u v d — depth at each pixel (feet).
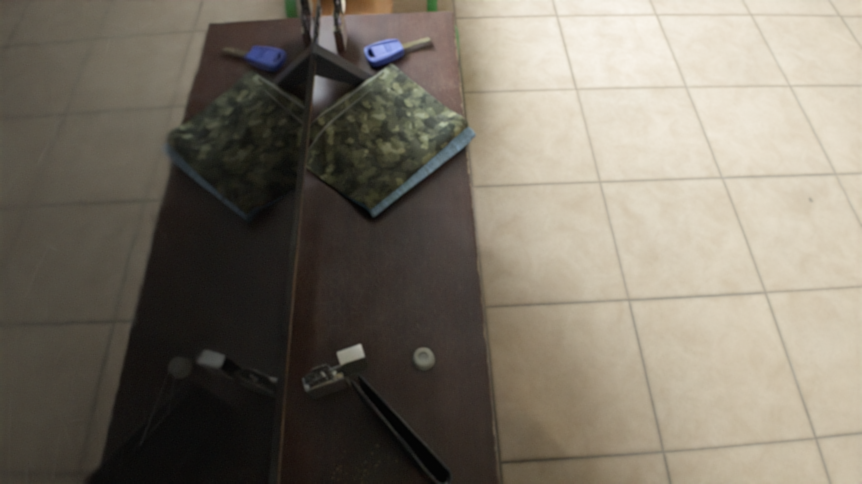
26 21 0.524
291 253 1.640
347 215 1.963
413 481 1.512
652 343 3.666
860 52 5.158
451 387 1.647
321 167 2.054
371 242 1.905
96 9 0.651
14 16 0.506
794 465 3.244
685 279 3.907
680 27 5.315
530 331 3.722
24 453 0.498
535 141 4.569
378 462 1.538
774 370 3.554
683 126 4.649
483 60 5.072
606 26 5.317
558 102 4.795
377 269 1.852
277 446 1.384
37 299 0.533
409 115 2.129
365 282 1.828
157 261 0.797
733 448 3.307
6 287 0.490
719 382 3.522
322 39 2.446
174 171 0.866
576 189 4.317
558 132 4.618
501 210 4.222
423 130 2.085
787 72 4.997
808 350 3.620
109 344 0.660
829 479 3.198
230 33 1.151
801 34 5.282
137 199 0.745
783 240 4.065
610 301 3.832
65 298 0.578
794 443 3.311
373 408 1.329
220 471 0.992
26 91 0.525
